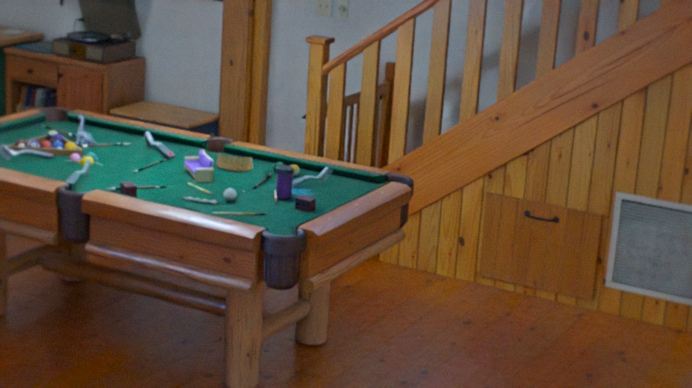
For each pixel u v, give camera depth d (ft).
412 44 23.976
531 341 21.888
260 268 18.785
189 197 19.405
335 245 18.747
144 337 21.049
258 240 17.816
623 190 22.749
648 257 22.819
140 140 22.526
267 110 29.507
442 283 24.256
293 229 18.176
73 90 29.985
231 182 20.471
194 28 29.932
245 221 18.671
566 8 25.906
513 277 23.956
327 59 25.011
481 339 21.836
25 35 31.368
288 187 19.703
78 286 22.978
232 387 19.354
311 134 25.281
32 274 23.391
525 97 23.156
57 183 19.304
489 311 23.064
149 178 20.400
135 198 18.847
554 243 23.456
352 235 19.167
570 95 22.776
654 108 22.206
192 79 30.246
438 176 24.242
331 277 18.576
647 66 22.064
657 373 20.957
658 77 22.019
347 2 28.026
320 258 18.415
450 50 27.205
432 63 23.846
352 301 23.111
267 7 28.736
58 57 29.996
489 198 23.846
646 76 22.107
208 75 30.025
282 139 29.487
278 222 18.722
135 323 21.569
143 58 30.586
